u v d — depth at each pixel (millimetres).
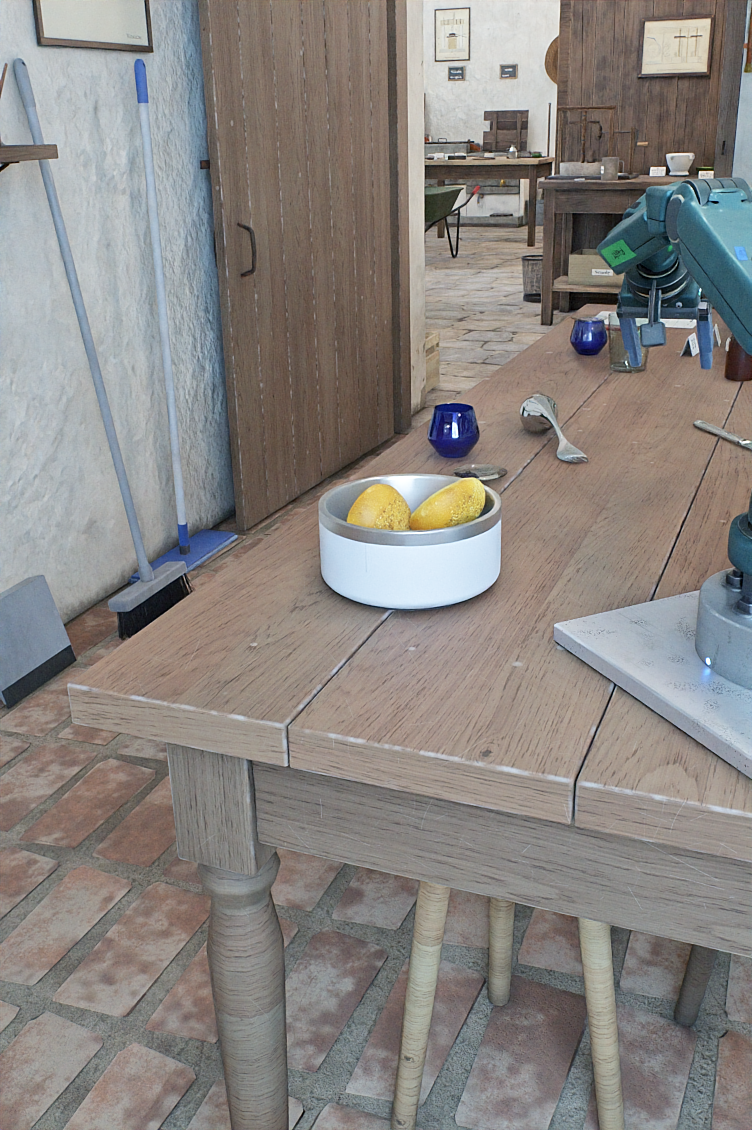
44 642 2499
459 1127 1377
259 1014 1003
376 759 771
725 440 1443
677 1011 1518
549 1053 1478
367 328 3941
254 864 921
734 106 3535
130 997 1589
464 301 7408
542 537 1130
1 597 2417
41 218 2513
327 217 3550
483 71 12298
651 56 6297
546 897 830
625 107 6450
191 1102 1420
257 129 3097
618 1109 1330
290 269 3374
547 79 12081
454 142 12144
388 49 3870
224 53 2900
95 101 2641
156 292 2879
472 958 1651
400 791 846
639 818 710
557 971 1623
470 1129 1374
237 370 3168
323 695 831
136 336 2914
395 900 1773
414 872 869
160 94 2883
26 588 2474
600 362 1905
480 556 964
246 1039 1011
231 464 3306
